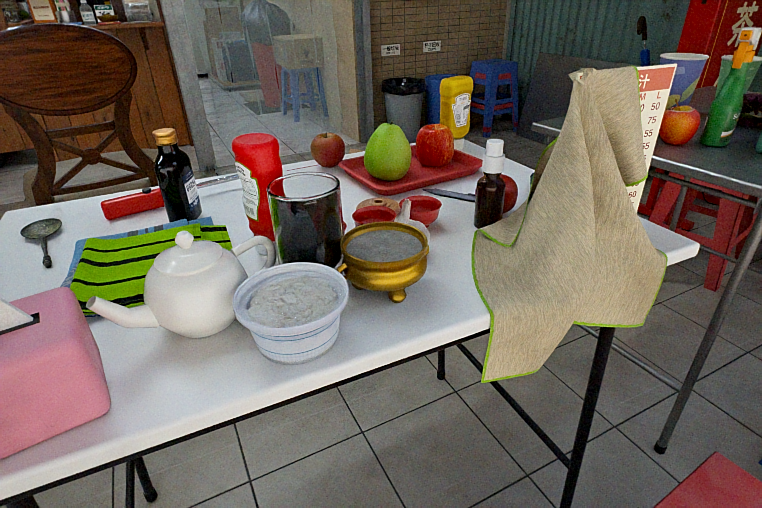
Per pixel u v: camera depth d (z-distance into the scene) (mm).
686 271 1855
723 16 1821
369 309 509
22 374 335
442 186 815
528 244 574
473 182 827
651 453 1148
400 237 542
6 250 653
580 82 522
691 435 1190
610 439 1186
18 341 347
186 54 2635
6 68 1189
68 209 773
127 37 3096
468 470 1122
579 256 520
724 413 1247
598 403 1289
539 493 1066
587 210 521
